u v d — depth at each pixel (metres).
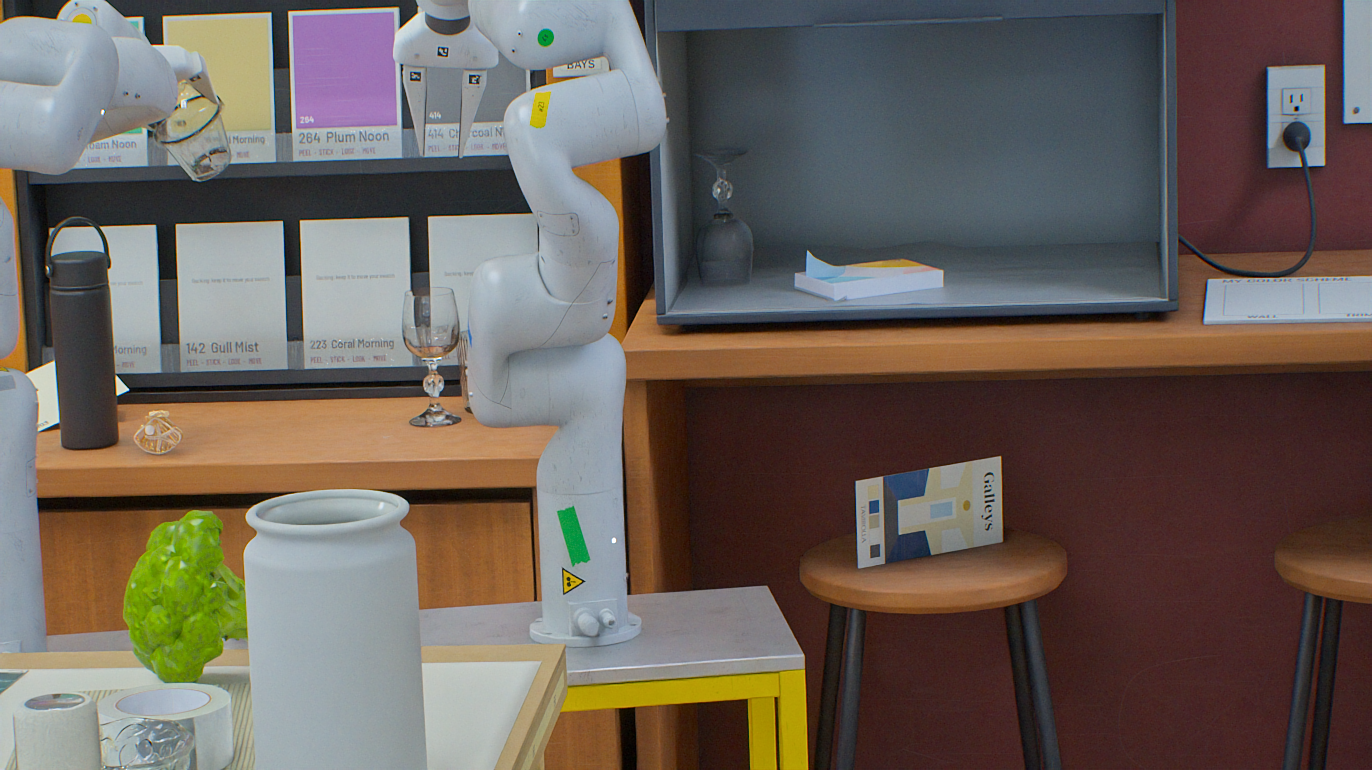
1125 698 5.429
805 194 5.273
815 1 4.829
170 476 4.951
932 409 5.377
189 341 5.306
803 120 5.253
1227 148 5.258
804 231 5.284
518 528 4.941
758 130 5.263
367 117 5.203
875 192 5.262
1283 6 5.212
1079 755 5.453
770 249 5.286
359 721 3.302
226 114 5.238
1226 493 5.354
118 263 5.301
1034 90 5.209
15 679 3.748
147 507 5.008
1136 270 5.040
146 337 5.304
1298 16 5.212
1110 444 5.359
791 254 5.263
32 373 5.269
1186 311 4.927
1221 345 4.792
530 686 3.646
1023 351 4.822
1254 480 5.346
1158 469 5.358
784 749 4.477
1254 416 5.328
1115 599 5.402
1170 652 5.408
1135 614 5.403
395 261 5.250
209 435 5.093
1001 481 5.108
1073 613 5.413
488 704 3.597
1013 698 5.447
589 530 4.516
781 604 5.459
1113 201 5.227
